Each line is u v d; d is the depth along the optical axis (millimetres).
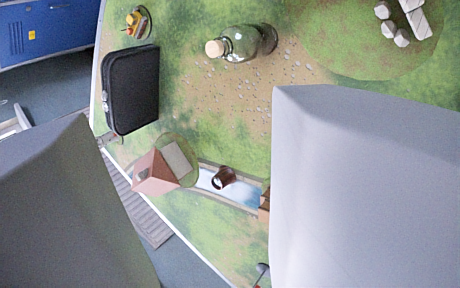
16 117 1364
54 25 1220
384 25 207
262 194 368
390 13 201
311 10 243
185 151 459
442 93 207
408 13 166
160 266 1262
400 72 221
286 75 296
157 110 456
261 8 275
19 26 1041
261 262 486
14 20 995
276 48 288
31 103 1471
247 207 436
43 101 1527
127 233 57
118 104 370
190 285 1265
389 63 223
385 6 197
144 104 417
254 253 485
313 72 276
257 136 359
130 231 62
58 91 1636
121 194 1363
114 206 52
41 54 1279
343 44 241
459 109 202
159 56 398
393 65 222
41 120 1439
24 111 1411
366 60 235
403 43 204
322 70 269
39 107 1485
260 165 379
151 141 516
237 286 588
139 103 406
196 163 458
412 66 212
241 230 475
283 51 285
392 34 206
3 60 1086
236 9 292
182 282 1258
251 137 366
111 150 650
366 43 227
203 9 317
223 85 354
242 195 430
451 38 182
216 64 345
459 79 192
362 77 246
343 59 248
